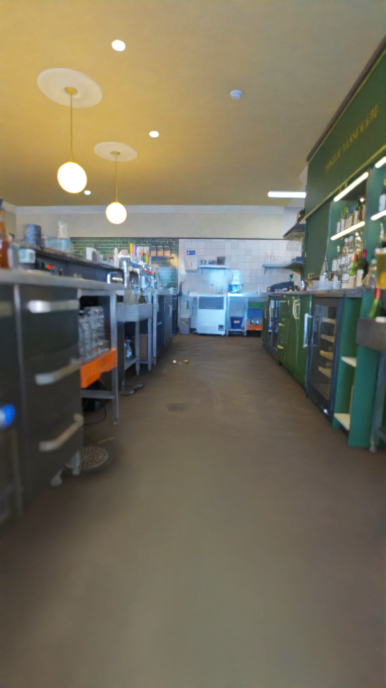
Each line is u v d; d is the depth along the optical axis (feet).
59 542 3.542
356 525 3.908
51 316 3.688
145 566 3.260
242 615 2.755
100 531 3.737
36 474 3.453
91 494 4.436
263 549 3.519
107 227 23.510
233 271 23.305
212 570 3.230
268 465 5.322
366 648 2.470
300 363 9.525
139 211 23.096
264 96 9.859
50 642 2.477
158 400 8.497
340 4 6.486
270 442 6.173
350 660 2.383
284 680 2.252
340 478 4.955
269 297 15.706
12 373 2.998
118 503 4.261
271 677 2.272
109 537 3.647
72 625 2.623
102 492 4.491
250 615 2.756
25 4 6.613
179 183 18.081
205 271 23.454
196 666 2.342
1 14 6.854
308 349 8.793
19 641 2.470
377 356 5.756
